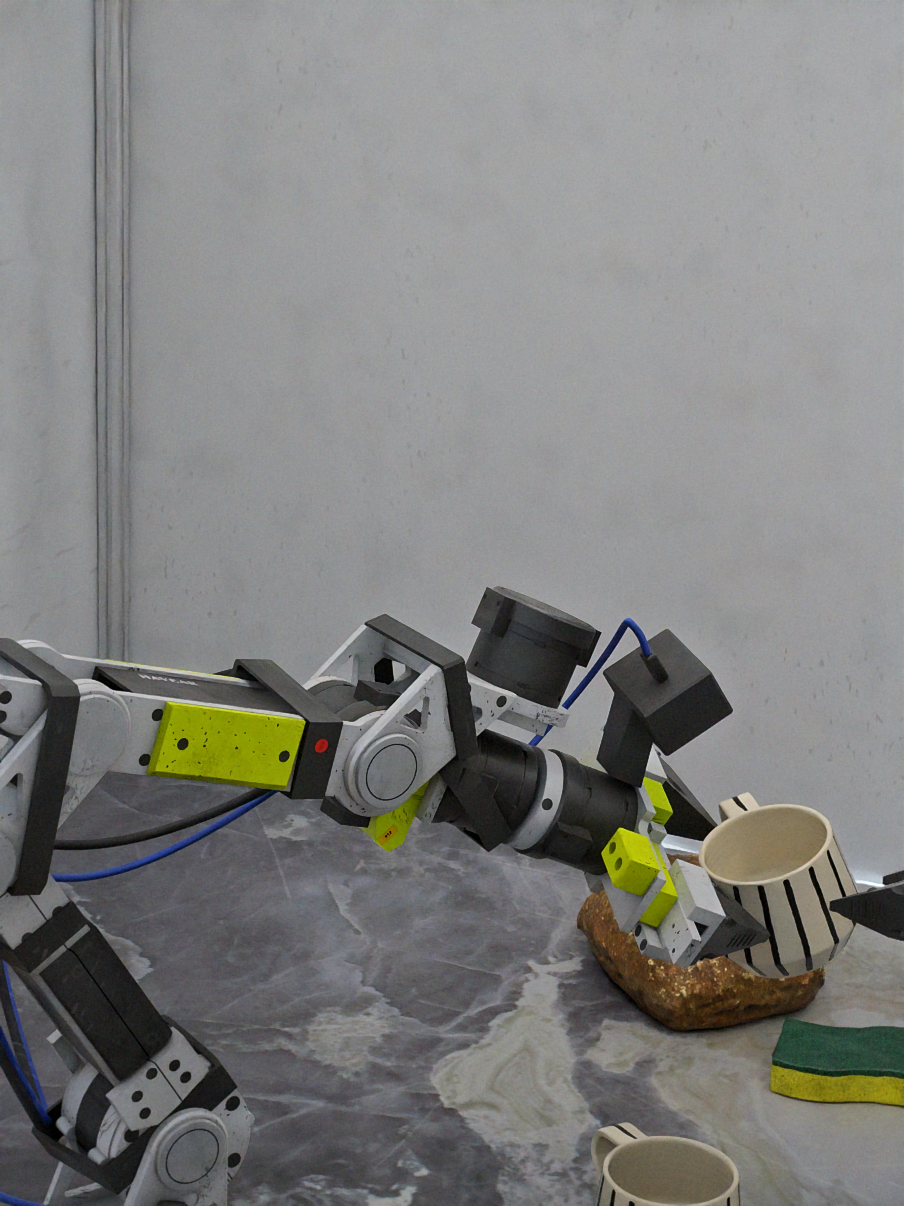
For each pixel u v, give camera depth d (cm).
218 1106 152.0
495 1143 183.8
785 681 221.0
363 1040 196.1
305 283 224.6
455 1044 196.1
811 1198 178.8
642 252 214.7
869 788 221.0
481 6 213.2
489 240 218.7
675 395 217.2
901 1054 191.8
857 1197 179.2
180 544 236.1
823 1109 189.5
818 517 216.0
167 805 232.4
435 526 227.7
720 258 212.1
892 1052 192.1
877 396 211.1
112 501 233.9
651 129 211.5
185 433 232.8
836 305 210.4
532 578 225.7
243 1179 178.5
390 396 225.3
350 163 220.2
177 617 238.4
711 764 224.8
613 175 213.4
